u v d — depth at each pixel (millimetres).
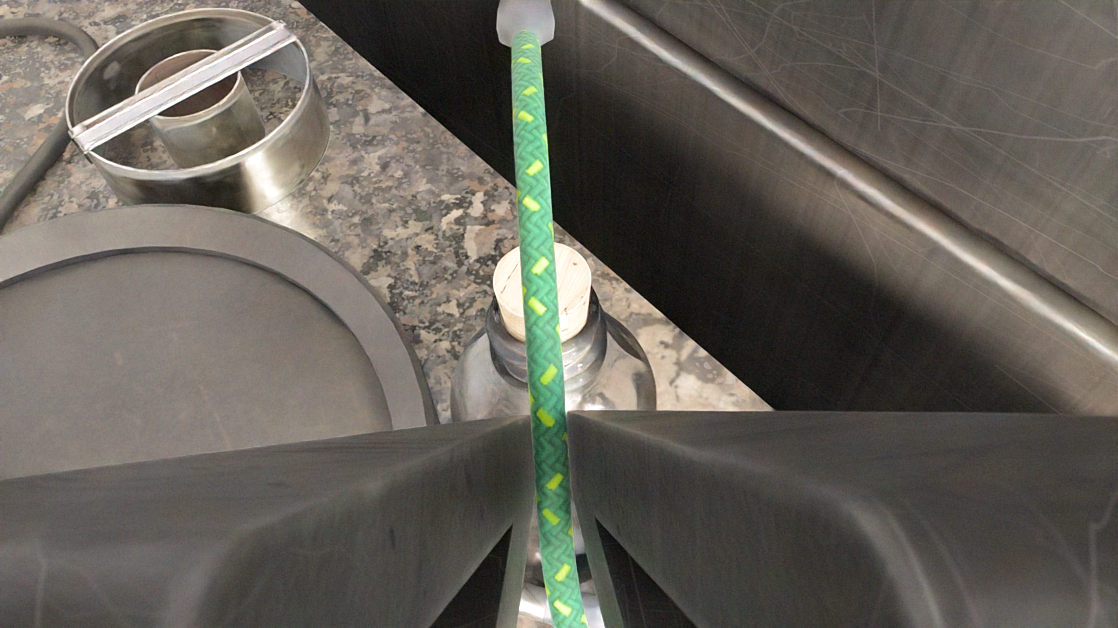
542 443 88
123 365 226
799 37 185
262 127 292
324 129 287
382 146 289
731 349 292
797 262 234
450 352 243
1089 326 174
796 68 191
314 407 217
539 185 91
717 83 218
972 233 187
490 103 325
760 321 266
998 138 162
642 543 58
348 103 301
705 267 273
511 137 328
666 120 242
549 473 89
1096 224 156
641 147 261
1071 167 154
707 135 231
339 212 274
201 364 225
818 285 232
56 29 323
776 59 195
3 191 276
